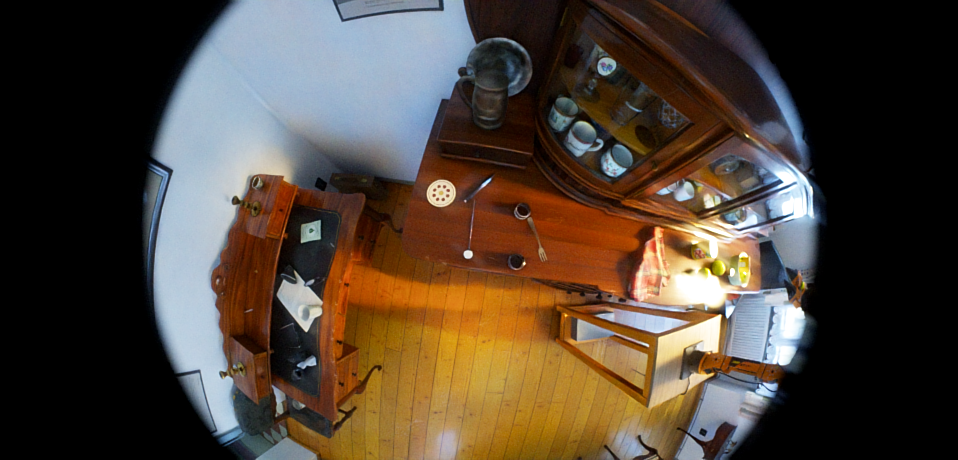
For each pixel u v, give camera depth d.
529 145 0.610
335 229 0.934
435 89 0.753
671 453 1.155
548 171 0.692
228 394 0.486
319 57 0.550
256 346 0.681
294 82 0.654
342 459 1.163
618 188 0.559
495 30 0.454
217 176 0.570
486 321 1.579
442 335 1.544
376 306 1.570
